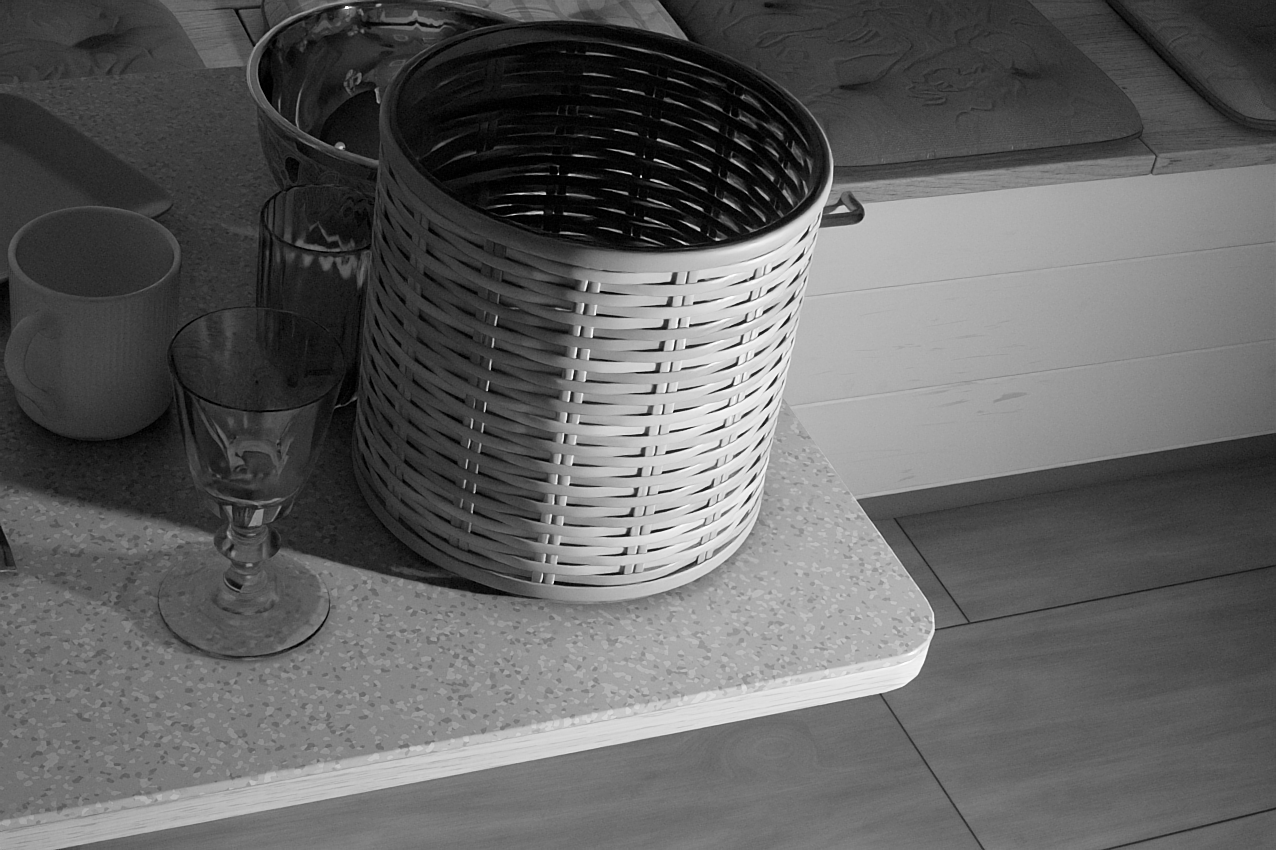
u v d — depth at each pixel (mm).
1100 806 2142
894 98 2116
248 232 1339
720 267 1025
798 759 2135
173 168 1382
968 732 2196
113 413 1156
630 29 1168
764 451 1150
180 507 1140
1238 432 2512
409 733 1041
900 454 2323
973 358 2281
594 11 2188
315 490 1165
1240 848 2123
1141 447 2463
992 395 2324
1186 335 2384
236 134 1422
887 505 2423
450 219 1020
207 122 1429
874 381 2247
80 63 1959
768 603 1147
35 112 1370
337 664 1069
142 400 1163
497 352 1042
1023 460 2401
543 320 1027
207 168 1387
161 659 1055
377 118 1414
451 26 1402
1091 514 2493
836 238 2117
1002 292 2242
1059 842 2097
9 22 1998
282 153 1280
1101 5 2441
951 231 2167
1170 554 2458
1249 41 2336
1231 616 2389
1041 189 2179
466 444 1079
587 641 1106
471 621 1106
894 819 2092
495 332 1037
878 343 2218
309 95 1385
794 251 1059
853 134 2069
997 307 2251
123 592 1086
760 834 2054
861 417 2270
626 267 1006
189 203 1355
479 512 1099
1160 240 2284
